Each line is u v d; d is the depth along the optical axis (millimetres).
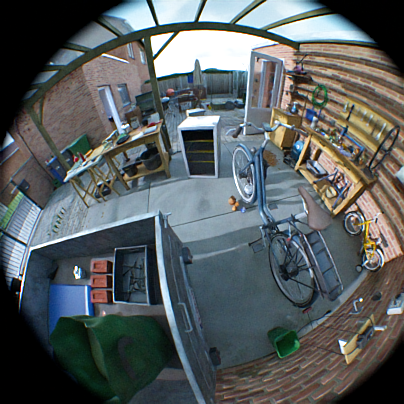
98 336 166
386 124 515
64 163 1432
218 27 717
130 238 757
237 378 463
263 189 1107
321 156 1893
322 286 492
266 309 1015
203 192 1880
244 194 1792
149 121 4360
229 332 894
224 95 6765
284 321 911
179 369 381
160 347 389
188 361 267
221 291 1151
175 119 4040
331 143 1212
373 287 653
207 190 1900
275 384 297
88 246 679
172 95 4940
